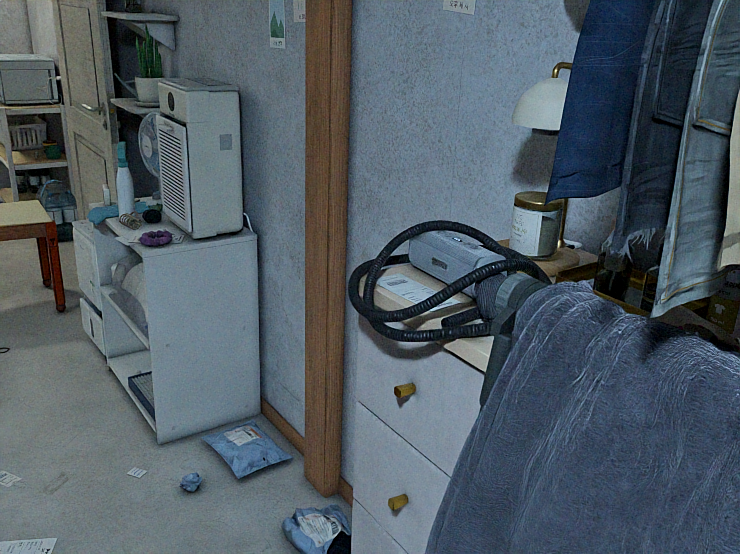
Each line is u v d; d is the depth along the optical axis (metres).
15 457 2.464
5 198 5.017
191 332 2.479
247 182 2.522
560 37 1.292
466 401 0.969
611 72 0.530
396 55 1.694
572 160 0.548
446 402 1.007
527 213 1.167
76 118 3.596
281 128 2.239
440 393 1.016
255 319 2.608
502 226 1.499
